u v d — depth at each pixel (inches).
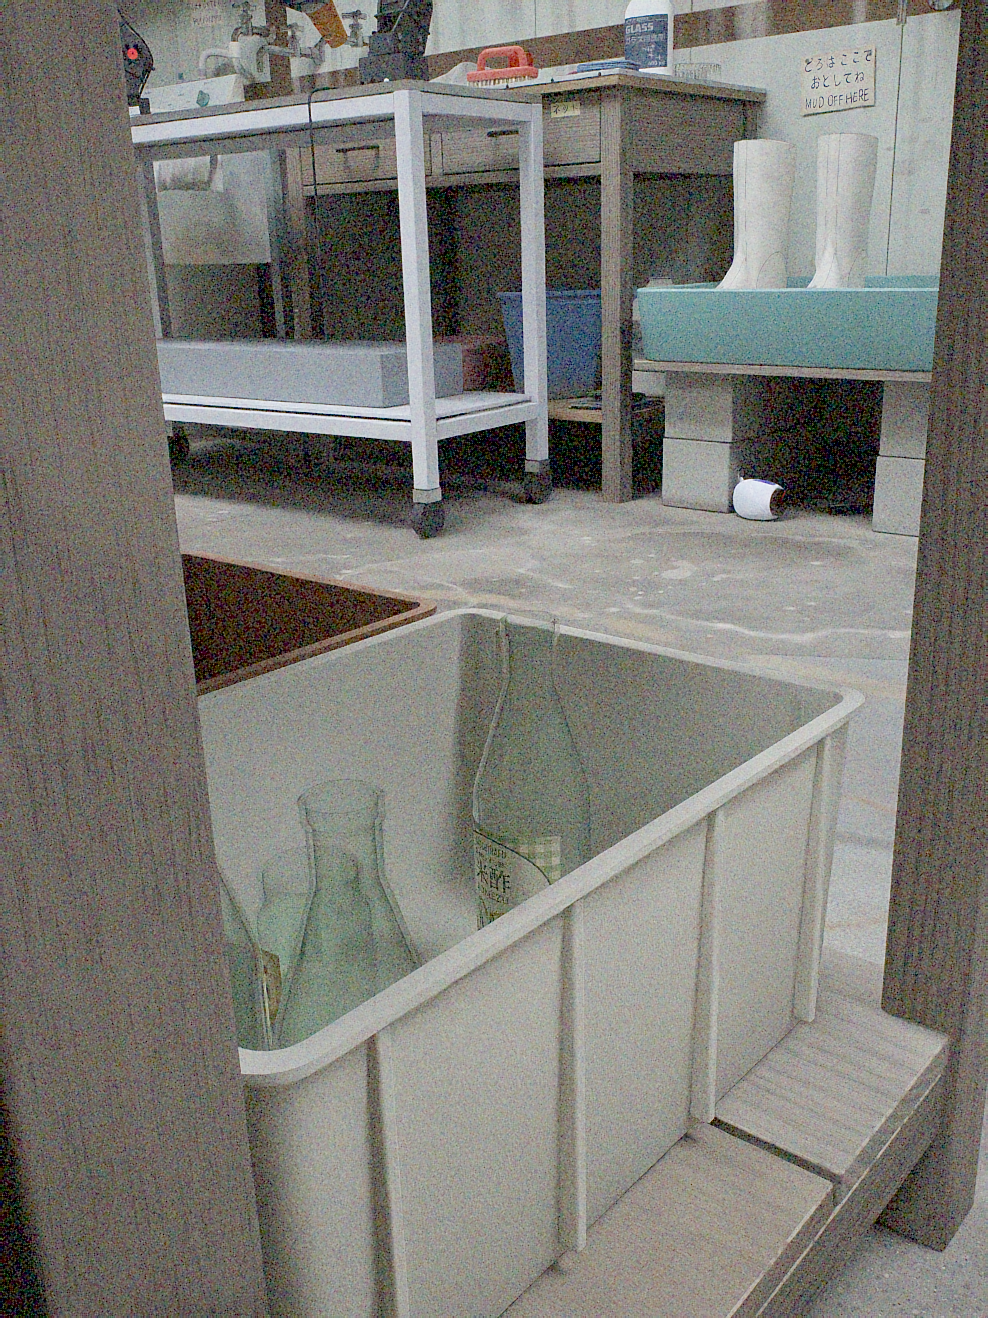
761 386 93.95
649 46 94.00
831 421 107.49
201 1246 8.99
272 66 138.71
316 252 114.68
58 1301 8.08
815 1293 20.71
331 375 94.13
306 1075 13.15
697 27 105.69
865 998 25.29
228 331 143.65
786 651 62.73
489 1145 16.64
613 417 96.81
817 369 83.50
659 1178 20.64
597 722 27.20
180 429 125.03
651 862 18.31
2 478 6.74
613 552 83.65
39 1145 7.73
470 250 127.84
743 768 19.99
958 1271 25.16
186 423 132.77
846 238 89.55
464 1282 16.94
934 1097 24.01
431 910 28.80
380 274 136.77
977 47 19.11
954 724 22.30
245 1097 13.44
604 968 17.95
